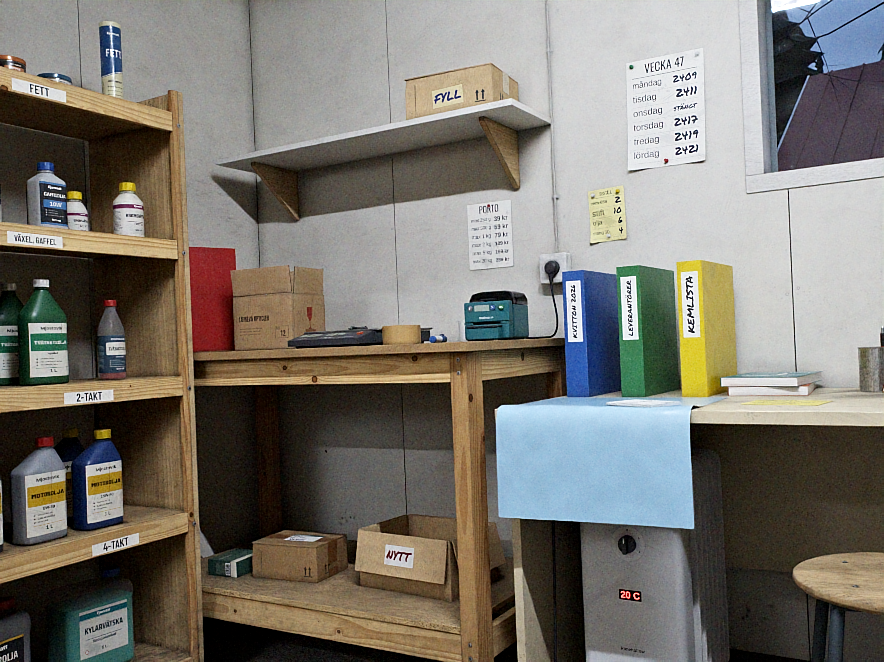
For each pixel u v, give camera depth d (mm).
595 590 1867
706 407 1660
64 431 2160
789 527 2070
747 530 2121
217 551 2819
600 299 2164
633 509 1653
